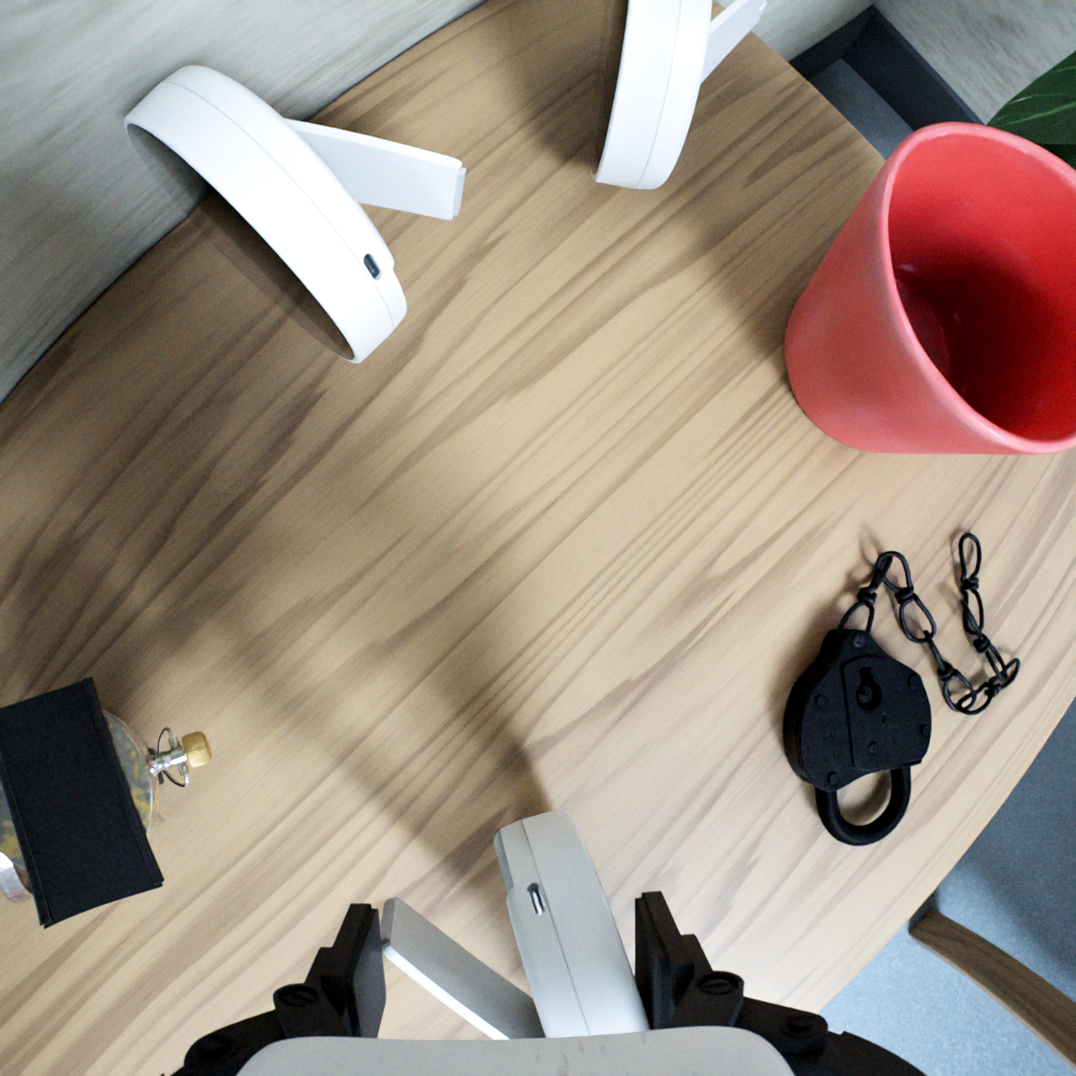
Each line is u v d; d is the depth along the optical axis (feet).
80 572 0.817
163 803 0.807
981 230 0.788
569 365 0.904
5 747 0.604
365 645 0.849
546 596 0.877
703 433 0.917
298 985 0.476
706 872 0.872
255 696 0.830
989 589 0.947
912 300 0.941
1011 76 2.427
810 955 0.878
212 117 0.531
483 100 0.920
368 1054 0.365
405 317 0.885
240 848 0.814
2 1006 0.764
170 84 0.554
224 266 0.865
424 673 0.854
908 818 0.908
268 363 0.862
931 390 0.626
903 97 2.832
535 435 0.892
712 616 0.899
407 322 0.885
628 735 0.875
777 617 0.908
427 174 0.699
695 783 0.880
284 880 0.816
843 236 0.730
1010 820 2.733
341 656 0.845
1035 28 2.315
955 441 0.681
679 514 0.905
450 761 0.849
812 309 0.810
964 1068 2.624
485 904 0.840
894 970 2.624
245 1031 0.430
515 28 0.935
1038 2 2.283
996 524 0.956
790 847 0.887
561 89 0.934
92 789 0.628
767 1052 0.354
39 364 0.829
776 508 0.920
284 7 0.675
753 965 0.869
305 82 0.830
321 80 0.851
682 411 0.916
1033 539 0.962
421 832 0.839
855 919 0.889
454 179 0.701
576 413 0.900
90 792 0.626
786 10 1.925
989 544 0.952
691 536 0.904
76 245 0.736
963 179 0.729
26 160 0.584
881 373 0.685
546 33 0.940
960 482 0.953
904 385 0.660
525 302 0.904
